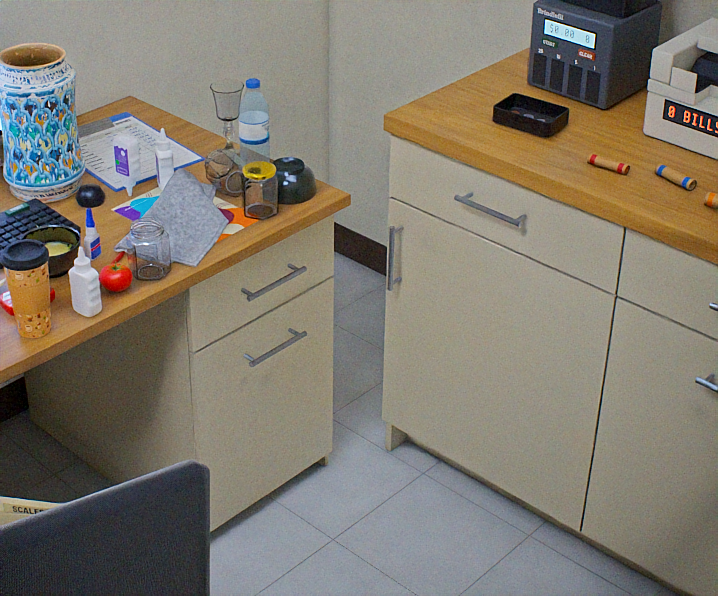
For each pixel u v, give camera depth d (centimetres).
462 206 251.4
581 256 233.3
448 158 249.8
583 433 248.0
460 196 246.5
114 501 153.1
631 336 230.8
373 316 350.0
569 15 253.3
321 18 346.6
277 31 335.9
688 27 268.1
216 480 263.8
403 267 270.4
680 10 268.1
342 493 286.2
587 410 245.2
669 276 219.9
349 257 377.3
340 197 258.4
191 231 245.7
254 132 262.6
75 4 285.7
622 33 249.7
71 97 252.7
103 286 227.3
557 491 259.0
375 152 353.9
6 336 216.5
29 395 307.3
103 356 272.0
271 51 336.8
